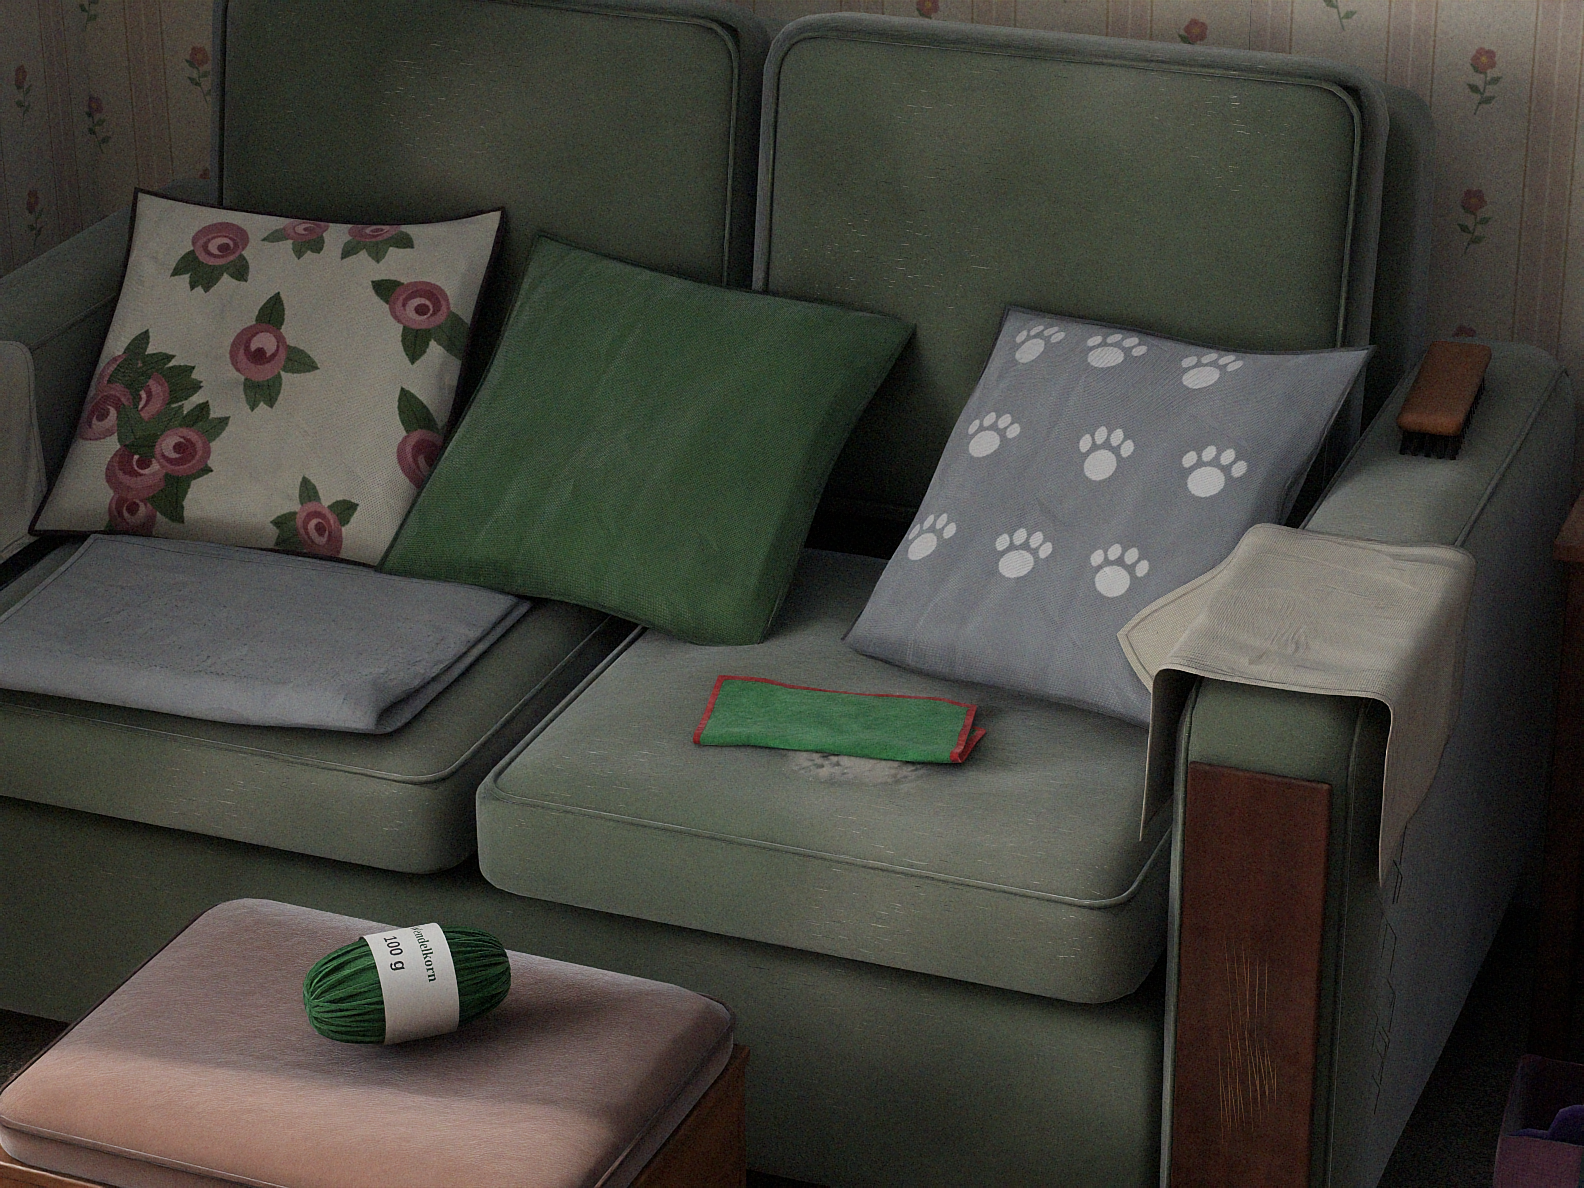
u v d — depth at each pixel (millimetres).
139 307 3498
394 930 2776
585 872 3006
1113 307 3315
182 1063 2765
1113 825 2939
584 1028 2804
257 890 3206
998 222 3332
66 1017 3349
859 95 3359
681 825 2975
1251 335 3278
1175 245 3274
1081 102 3284
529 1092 2723
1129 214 3285
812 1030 3043
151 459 3421
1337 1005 2831
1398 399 3288
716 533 3241
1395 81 3414
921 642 3160
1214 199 3255
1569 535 3022
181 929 2986
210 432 3426
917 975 2996
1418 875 2992
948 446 3261
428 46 3502
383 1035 2751
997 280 3344
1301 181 3236
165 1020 2819
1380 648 2803
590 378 3357
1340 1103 2878
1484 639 3116
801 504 3275
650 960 3077
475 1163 2638
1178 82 3268
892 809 2962
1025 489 3170
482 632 3228
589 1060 2758
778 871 2935
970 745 3044
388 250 3479
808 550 3433
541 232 3489
